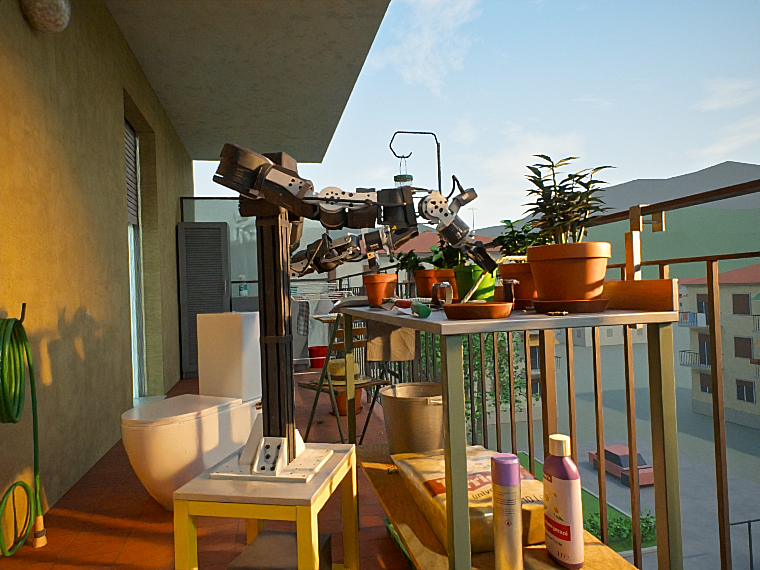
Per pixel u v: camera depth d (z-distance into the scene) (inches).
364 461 66.82
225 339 93.69
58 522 80.66
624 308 40.69
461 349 32.43
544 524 42.59
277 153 46.91
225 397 91.02
